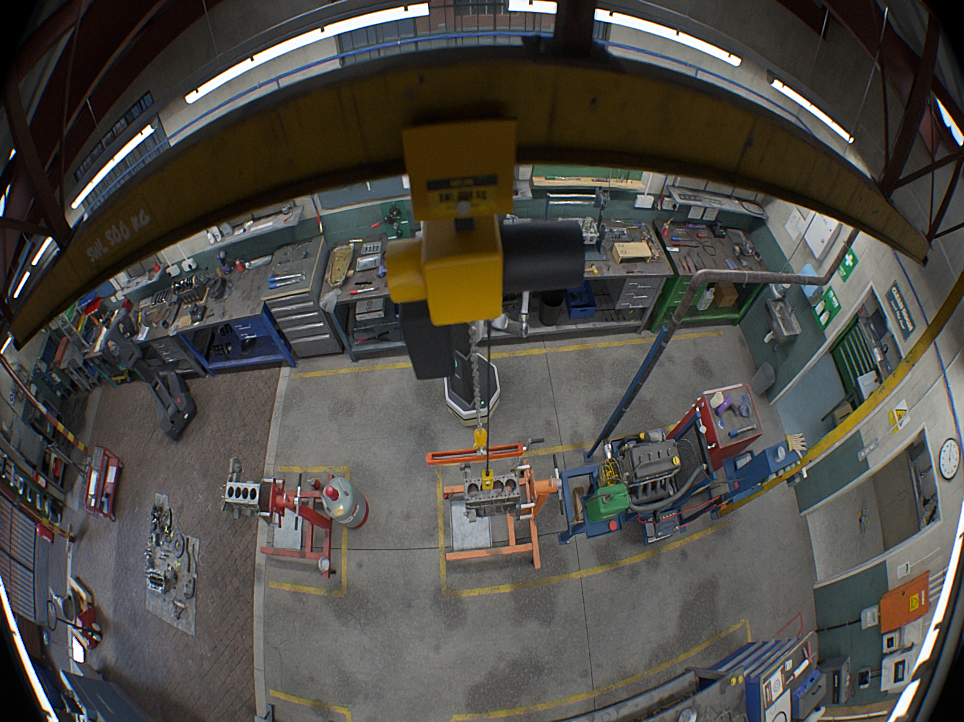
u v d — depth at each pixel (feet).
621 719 5.931
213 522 8.752
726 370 11.525
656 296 10.745
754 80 6.625
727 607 7.510
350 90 1.352
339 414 10.863
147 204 1.370
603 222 10.841
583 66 1.222
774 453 5.329
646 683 6.851
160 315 9.386
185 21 3.898
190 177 1.392
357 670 7.206
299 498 6.705
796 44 5.129
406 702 6.880
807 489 8.212
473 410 10.033
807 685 3.344
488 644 7.724
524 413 10.897
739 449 7.731
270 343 11.529
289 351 11.359
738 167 1.747
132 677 4.762
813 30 4.432
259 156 1.470
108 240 1.377
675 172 1.706
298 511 6.941
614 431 10.540
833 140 5.609
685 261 10.100
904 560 2.750
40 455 5.517
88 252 1.326
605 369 11.621
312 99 1.334
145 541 7.827
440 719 6.692
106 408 10.404
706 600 7.749
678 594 7.979
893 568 3.178
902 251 1.982
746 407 7.432
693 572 8.227
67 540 5.699
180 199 1.463
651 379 11.407
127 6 0.872
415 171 1.602
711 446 7.292
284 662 7.007
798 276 4.604
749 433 7.156
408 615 8.057
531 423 10.734
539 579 8.535
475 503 6.540
